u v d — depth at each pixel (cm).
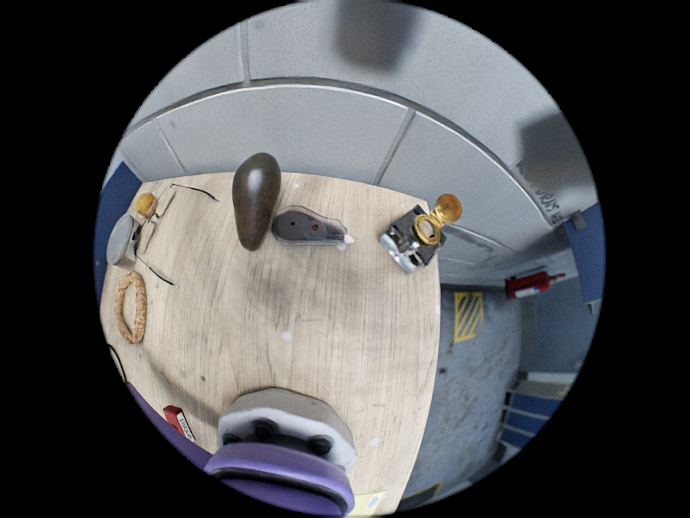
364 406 13.7
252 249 16.0
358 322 17.1
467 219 31.7
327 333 16.1
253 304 15.2
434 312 19.3
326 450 6.8
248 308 14.9
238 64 5.9
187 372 9.6
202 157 17.1
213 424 7.9
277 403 9.5
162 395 6.2
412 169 22.1
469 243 43.0
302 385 13.4
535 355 94.8
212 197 16.7
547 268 58.8
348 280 18.4
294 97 11.9
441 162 19.4
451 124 13.3
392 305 18.5
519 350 123.9
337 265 18.7
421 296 19.7
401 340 17.3
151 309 10.2
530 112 5.6
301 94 11.6
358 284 18.5
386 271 19.7
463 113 10.9
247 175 12.6
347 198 22.0
